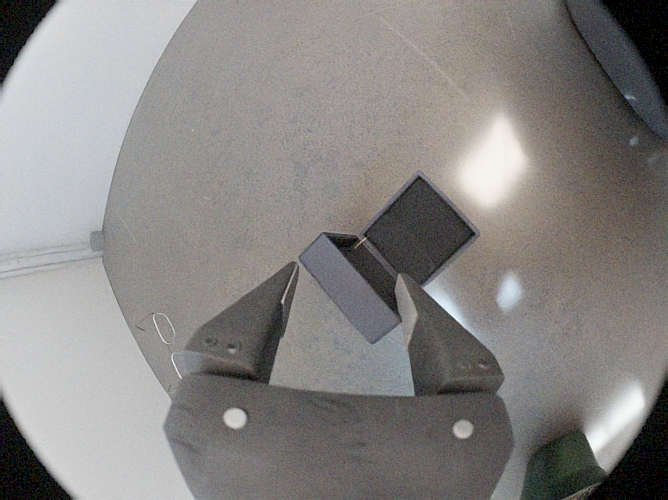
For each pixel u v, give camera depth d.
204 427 0.051
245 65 0.268
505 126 0.163
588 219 0.137
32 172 0.271
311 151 0.239
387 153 0.208
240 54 0.271
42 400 0.197
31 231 0.330
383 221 0.194
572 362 0.145
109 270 0.527
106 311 0.478
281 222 0.260
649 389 0.074
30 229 0.325
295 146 0.246
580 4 0.059
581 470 0.072
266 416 0.057
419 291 0.131
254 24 0.259
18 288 0.286
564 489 0.066
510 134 0.162
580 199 0.140
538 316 0.163
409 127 0.198
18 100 0.146
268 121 0.258
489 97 0.165
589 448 0.094
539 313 0.162
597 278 0.135
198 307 0.338
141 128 0.396
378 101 0.206
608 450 0.090
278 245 0.264
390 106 0.202
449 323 0.104
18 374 0.174
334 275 0.141
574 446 0.110
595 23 0.059
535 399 0.160
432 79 0.183
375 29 0.197
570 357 0.146
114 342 0.442
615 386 0.112
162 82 0.360
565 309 0.151
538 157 0.154
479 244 0.183
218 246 0.305
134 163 0.411
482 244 0.182
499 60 0.154
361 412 0.061
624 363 0.110
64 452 0.157
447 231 0.174
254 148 0.268
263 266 0.275
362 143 0.217
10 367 0.161
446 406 0.062
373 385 0.232
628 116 0.096
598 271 0.134
